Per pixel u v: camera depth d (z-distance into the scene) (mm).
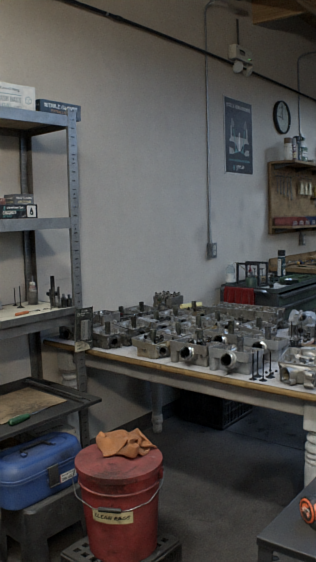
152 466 1772
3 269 2396
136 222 3107
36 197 2517
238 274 3876
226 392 2019
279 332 2581
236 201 3995
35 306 2280
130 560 1764
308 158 5036
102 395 2970
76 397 2204
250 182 4149
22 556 1849
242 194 4060
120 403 3095
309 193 4903
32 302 2318
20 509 1841
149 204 3190
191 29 3413
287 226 4286
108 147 2880
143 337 2224
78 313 2254
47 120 2090
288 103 4631
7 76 2324
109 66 2838
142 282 3185
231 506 2350
